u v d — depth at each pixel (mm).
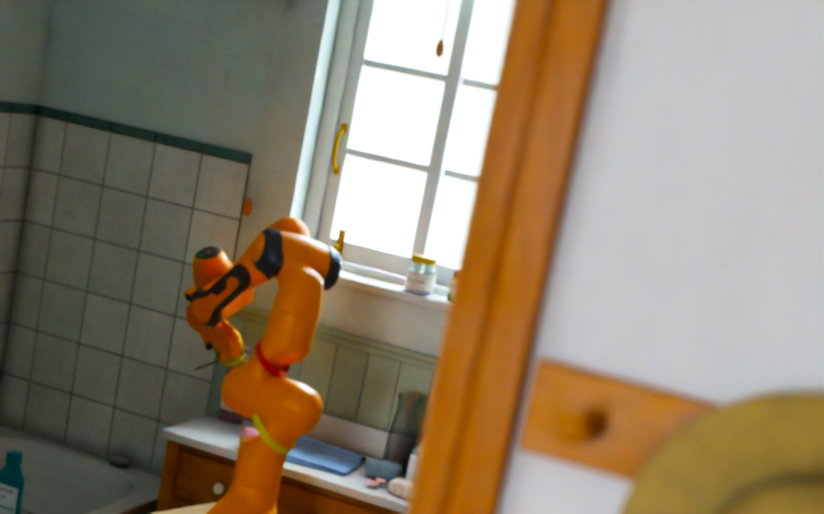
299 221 3611
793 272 1393
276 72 4165
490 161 1483
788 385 1409
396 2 4128
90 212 4455
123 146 4380
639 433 1453
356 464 4032
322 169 4246
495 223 1490
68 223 4491
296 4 4114
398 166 4191
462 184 4161
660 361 1454
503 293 1485
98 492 4490
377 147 4208
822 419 1379
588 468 1479
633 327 1460
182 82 4286
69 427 4591
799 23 1361
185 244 4343
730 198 1407
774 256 1398
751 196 1399
